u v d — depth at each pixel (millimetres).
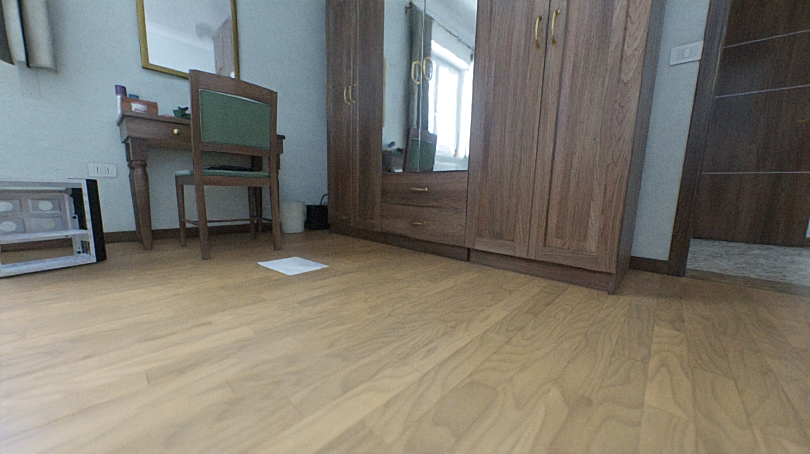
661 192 1442
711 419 506
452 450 431
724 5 1247
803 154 2335
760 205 2504
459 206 1538
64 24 1580
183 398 519
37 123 1552
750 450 445
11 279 1105
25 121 1523
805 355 725
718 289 1236
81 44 1632
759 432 480
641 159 1350
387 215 1923
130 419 469
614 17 1036
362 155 2046
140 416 476
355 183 2126
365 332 777
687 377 622
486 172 1421
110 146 1761
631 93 1020
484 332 796
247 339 724
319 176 2822
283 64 2452
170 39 1888
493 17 1336
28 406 490
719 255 1986
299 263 1455
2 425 451
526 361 664
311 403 516
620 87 1039
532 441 450
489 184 1413
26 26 1411
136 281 1123
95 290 1018
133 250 1631
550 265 1299
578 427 480
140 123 1528
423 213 1711
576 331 817
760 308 1032
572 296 1098
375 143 1954
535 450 434
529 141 1268
